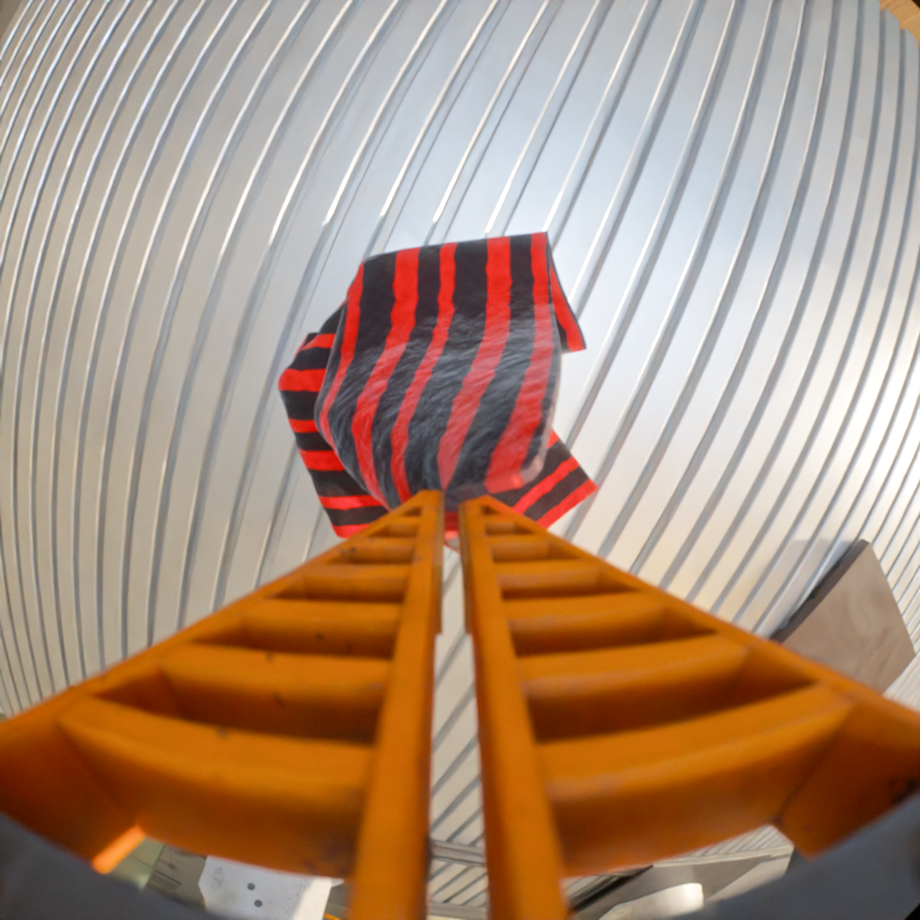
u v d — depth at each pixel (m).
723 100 0.197
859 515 0.271
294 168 0.221
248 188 0.225
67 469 0.276
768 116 0.196
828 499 0.268
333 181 0.224
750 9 0.169
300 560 0.288
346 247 0.234
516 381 0.117
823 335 0.239
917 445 0.258
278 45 0.196
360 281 0.219
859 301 0.233
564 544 0.064
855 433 0.253
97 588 0.309
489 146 0.216
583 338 0.226
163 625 0.311
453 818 0.370
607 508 0.272
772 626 0.299
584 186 0.221
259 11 0.186
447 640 0.302
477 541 0.067
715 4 0.172
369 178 0.223
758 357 0.243
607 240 0.238
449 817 0.370
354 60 0.201
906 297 0.221
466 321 0.210
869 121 0.183
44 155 0.208
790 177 0.208
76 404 0.262
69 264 0.234
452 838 0.389
